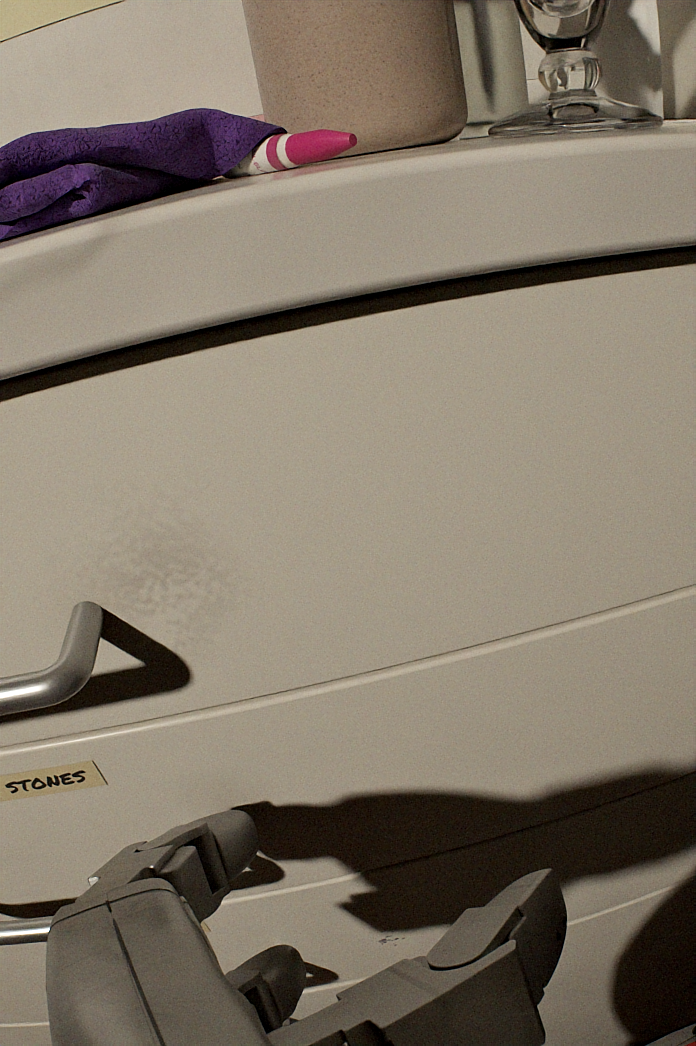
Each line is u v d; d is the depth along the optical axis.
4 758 0.215
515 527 0.204
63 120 0.439
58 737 0.218
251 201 0.137
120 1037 0.094
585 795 0.285
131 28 0.415
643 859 0.331
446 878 0.299
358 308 0.163
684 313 0.179
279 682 0.217
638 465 0.201
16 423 0.161
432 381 0.176
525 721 0.250
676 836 0.326
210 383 0.166
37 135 0.158
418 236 0.147
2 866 0.245
